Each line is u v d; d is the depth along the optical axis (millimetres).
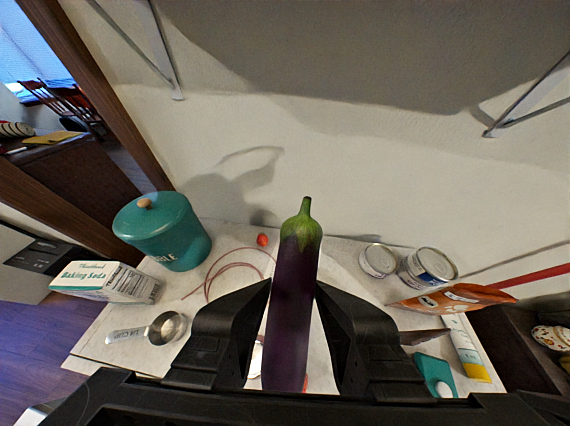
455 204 305
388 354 53
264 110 228
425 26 143
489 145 214
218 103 228
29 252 833
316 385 227
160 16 163
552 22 127
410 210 337
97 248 935
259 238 369
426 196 302
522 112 177
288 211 404
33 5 155
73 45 180
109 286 204
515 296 616
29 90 2047
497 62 152
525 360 565
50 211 714
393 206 336
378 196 322
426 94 184
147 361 232
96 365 224
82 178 863
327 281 339
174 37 175
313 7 145
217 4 152
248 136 263
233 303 76
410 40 152
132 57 195
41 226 802
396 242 439
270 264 358
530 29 133
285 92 206
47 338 848
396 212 349
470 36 143
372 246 368
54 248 861
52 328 881
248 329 94
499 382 235
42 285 969
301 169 300
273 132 252
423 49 155
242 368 79
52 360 788
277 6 148
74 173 825
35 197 661
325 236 422
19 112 2178
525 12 126
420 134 220
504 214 304
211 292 309
